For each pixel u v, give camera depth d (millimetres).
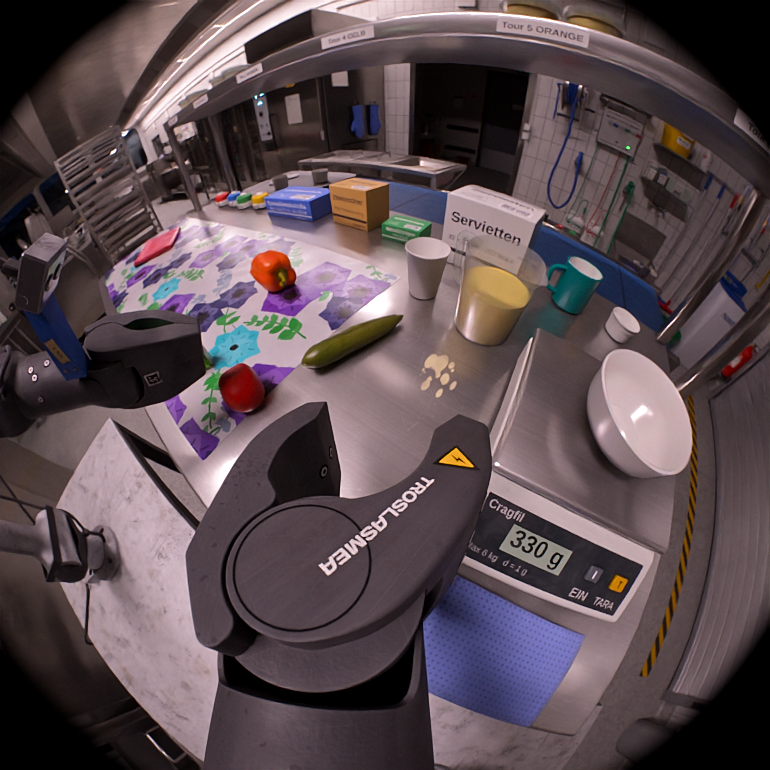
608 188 1348
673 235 1157
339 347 345
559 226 749
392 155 1134
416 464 293
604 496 183
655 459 172
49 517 173
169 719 113
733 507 609
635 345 389
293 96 1423
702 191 700
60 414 1337
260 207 761
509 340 391
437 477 80
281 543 61
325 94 1379
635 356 198
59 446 1172
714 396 1170
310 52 216
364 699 53
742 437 730
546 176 1655
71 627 262
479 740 131
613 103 762
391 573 53
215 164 2832
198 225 770
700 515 793
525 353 307
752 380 725
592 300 460
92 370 146
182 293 506
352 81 1423
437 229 606
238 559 55
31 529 131
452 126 4044
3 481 130
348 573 53
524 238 369
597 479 193
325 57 237
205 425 322
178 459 295
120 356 162
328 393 347
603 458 203
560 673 134
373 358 376
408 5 773
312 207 623
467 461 87
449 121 3989
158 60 1190
